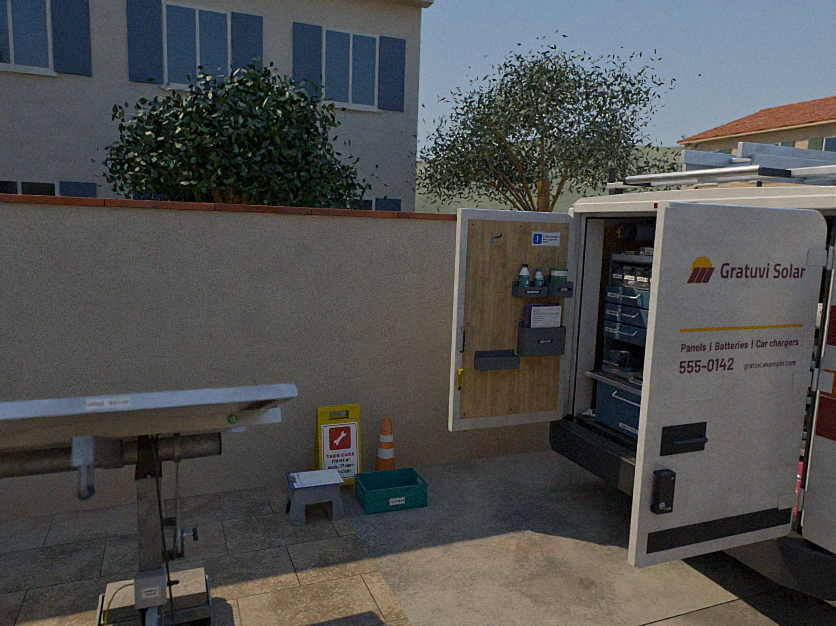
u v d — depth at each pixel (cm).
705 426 224.8
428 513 377.2
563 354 377.6
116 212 352.5
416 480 402.5
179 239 367.2
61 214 342.4
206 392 126.4
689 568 325.8
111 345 361.0
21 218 335.5
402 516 372.2
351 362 419.3
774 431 240.1
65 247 345.3
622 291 377.6
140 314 364.7
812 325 240.0
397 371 433.3
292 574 307.3
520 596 295.4
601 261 390.4
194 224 369.2
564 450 387.4
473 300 357.0
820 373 241.8
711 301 218.0
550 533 357.7
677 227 207.5
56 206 340.9
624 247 409.6
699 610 290.5
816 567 244.9
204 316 378.6
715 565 329.8
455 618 277.1
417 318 433.6
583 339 393.4
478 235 352.5
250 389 129.8
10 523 349.2
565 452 386.5
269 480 408.6
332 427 396.0
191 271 372.2
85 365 357.3
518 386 377.2
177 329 373.7
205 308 378.2
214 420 164.5
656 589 305.5
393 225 417.3
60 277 346.4
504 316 366.5
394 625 270.9
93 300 354.2
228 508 375.1
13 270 337.4
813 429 252.1
